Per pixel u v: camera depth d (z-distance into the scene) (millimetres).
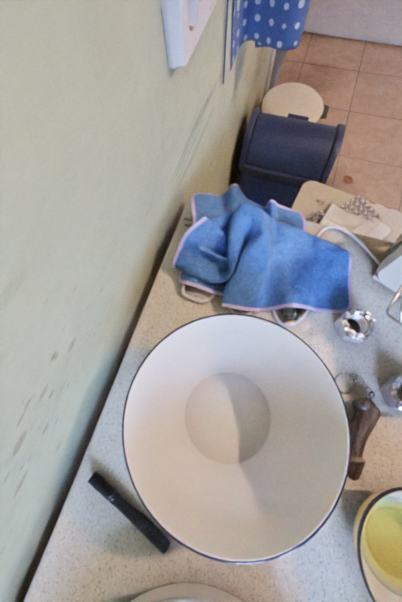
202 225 459
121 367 439
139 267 451
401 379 386
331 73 1704
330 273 466
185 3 300
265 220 453
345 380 420
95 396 429
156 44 306
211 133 635
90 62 221
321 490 301
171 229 558
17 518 315
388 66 1699
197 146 561
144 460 328
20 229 202
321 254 473
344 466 290
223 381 424
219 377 426
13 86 168
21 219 201
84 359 359
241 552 276
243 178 1071
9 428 255
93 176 266
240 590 346
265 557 267
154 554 360
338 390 313
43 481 347
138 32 270
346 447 296
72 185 242
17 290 216
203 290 476
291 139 930
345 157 1495
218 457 390
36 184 204
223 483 364
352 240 495
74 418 380
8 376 234
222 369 426
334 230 503
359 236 497
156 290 479
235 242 454
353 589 343
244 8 578
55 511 410
